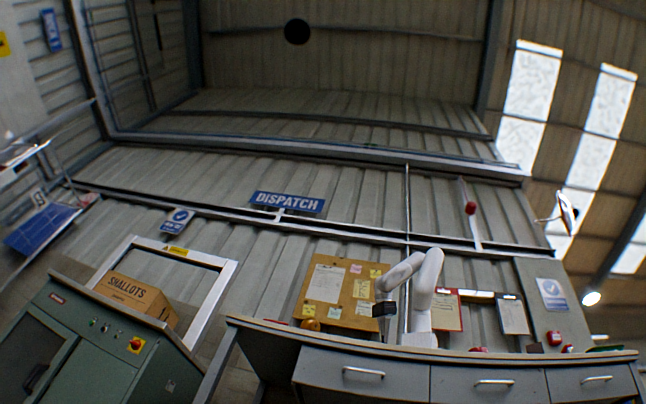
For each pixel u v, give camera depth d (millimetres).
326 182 2955
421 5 4555
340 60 5399
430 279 1038
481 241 2175
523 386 685
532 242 2250
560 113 4838
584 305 6471
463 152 3560
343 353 831
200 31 5384
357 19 4943
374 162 3285
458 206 2661
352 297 1770
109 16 3323
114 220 2433
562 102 4734
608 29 3701
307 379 760
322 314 1669
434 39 4824
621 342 6158
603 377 611
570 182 5486
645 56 3642
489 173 2929
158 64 4729
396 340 1595
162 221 2477
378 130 4043
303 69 5625
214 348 1466
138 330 917
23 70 2190
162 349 902
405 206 2685
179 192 2809
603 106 4481
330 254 2168
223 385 1294
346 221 2507
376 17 4830
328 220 2483
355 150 3174
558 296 1669
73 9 2581
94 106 3517
